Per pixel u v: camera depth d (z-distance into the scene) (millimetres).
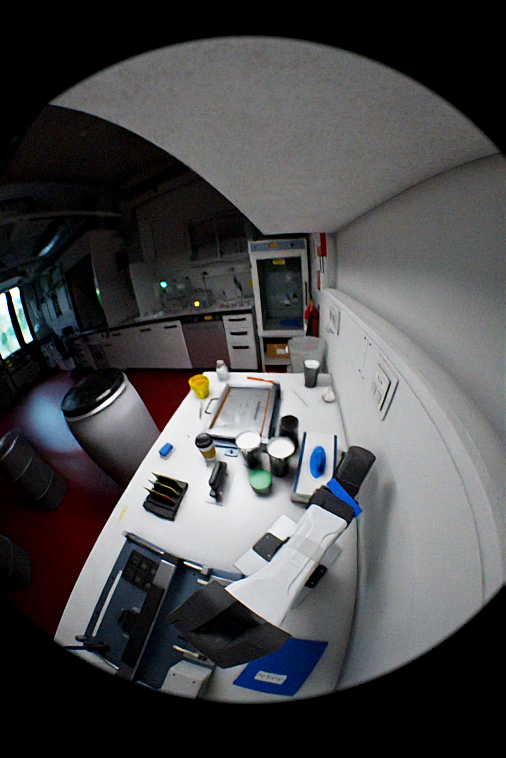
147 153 1316
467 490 55
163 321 2369
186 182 1921
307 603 192
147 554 301
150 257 2571
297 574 109
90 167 984
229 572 280
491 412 77
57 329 4145
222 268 2496
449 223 94
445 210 88
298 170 167
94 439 669
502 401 63
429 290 183
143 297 2581
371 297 420
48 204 907
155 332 2478
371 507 318
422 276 193
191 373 2753
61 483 1000
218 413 803
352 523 364
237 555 338
